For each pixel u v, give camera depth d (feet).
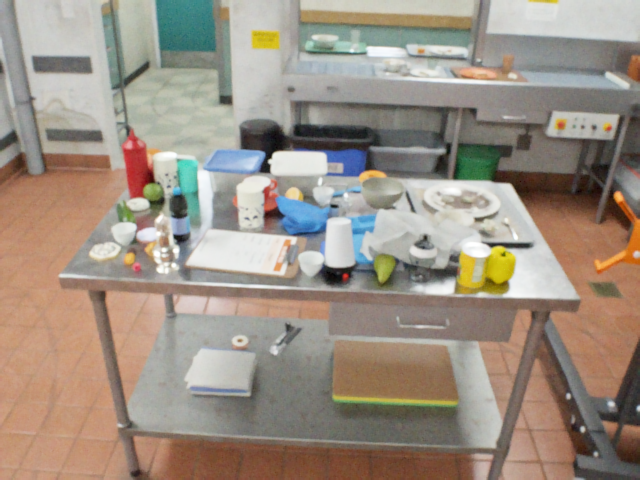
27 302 9.599
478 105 11.522
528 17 12.365
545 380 8.292
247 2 12.482
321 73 11.452
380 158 12.498
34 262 10.697
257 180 6.358
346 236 5.058
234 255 5.425
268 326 7.906
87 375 8.133
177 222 5.505
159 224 4.950
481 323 5.307
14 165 14.106
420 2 17.930
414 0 17.909
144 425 6.304
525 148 13.819
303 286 5.032
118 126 17.589
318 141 11.041
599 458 6.459
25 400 7.661
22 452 6.905
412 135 13.398
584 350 8.893
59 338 8.819
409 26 18.279
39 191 13.416
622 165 12.715
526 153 13.925
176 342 7.554
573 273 10.870
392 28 18.341
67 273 5.103
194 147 16.142
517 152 13.923
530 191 14.140
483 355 8.750
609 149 13.763
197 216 6.128
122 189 13.614
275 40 12.857
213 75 23.377
